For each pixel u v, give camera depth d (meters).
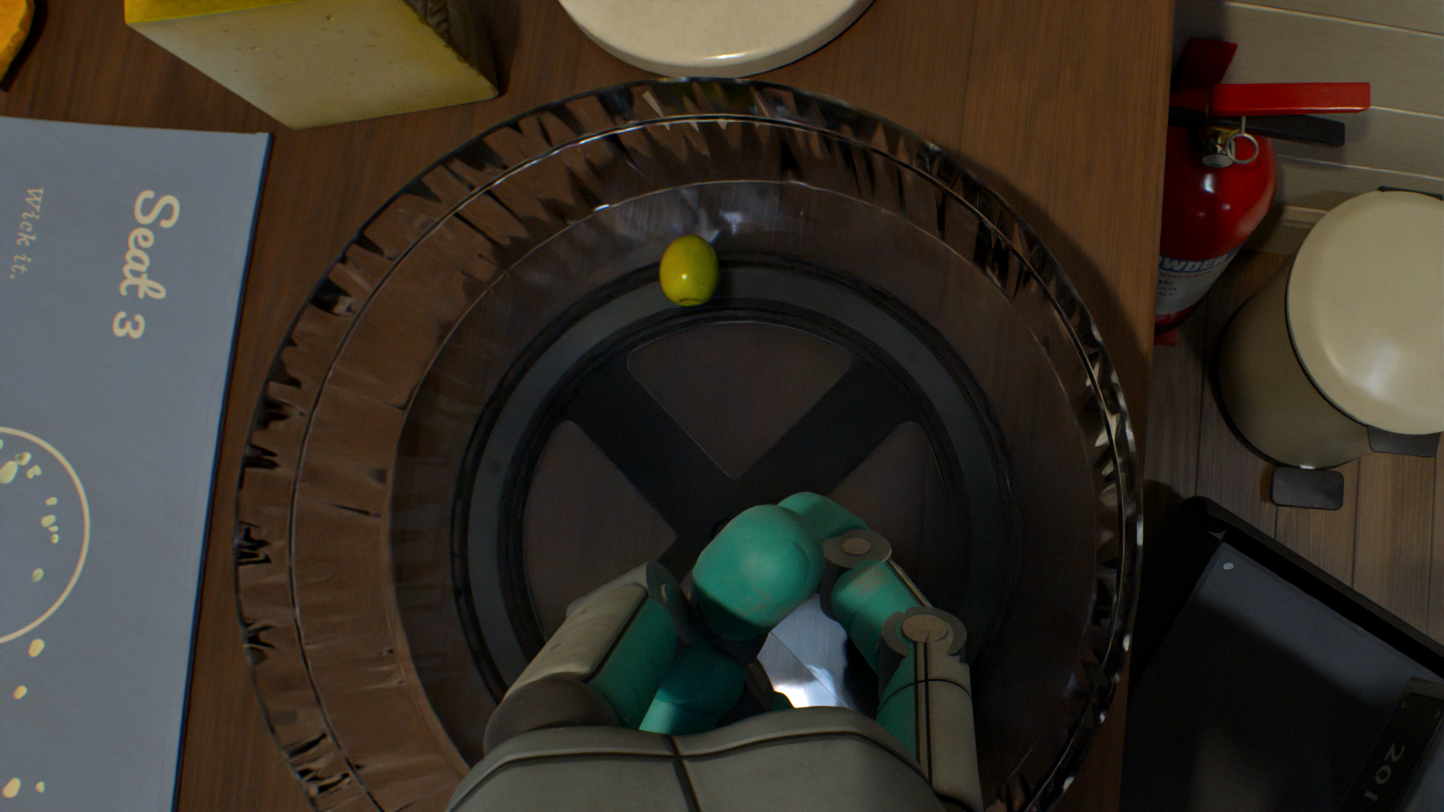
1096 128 0.437
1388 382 1.002
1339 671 1.090
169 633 0.379
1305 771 1.076
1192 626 1.083
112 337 0.389
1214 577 1.090
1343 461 1.297
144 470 0.385
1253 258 1.400
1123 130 0.438
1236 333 1.266
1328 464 1.314
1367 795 0.524
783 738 0.139
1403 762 0.509
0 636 0.373
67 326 0.388
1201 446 1.367
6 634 0.373
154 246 0.395
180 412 0.389
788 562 0.191
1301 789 1.074
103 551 0.380
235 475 0.391
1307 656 1.089
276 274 0.401
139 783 0.372
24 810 0.367
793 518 0.197
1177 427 1.367
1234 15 0.846
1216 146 0.822
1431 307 1.003
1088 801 0.407
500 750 0.130
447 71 0.387
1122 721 0.412
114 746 0.372
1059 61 0.439
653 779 0.130
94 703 0.373
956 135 0.432
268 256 0.401
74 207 0.393
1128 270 0.431
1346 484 1.378
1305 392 1.069
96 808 0.369
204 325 0.393
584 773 0.128
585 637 0.158
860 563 0.235
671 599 0.191
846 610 0.229
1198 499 1.175
